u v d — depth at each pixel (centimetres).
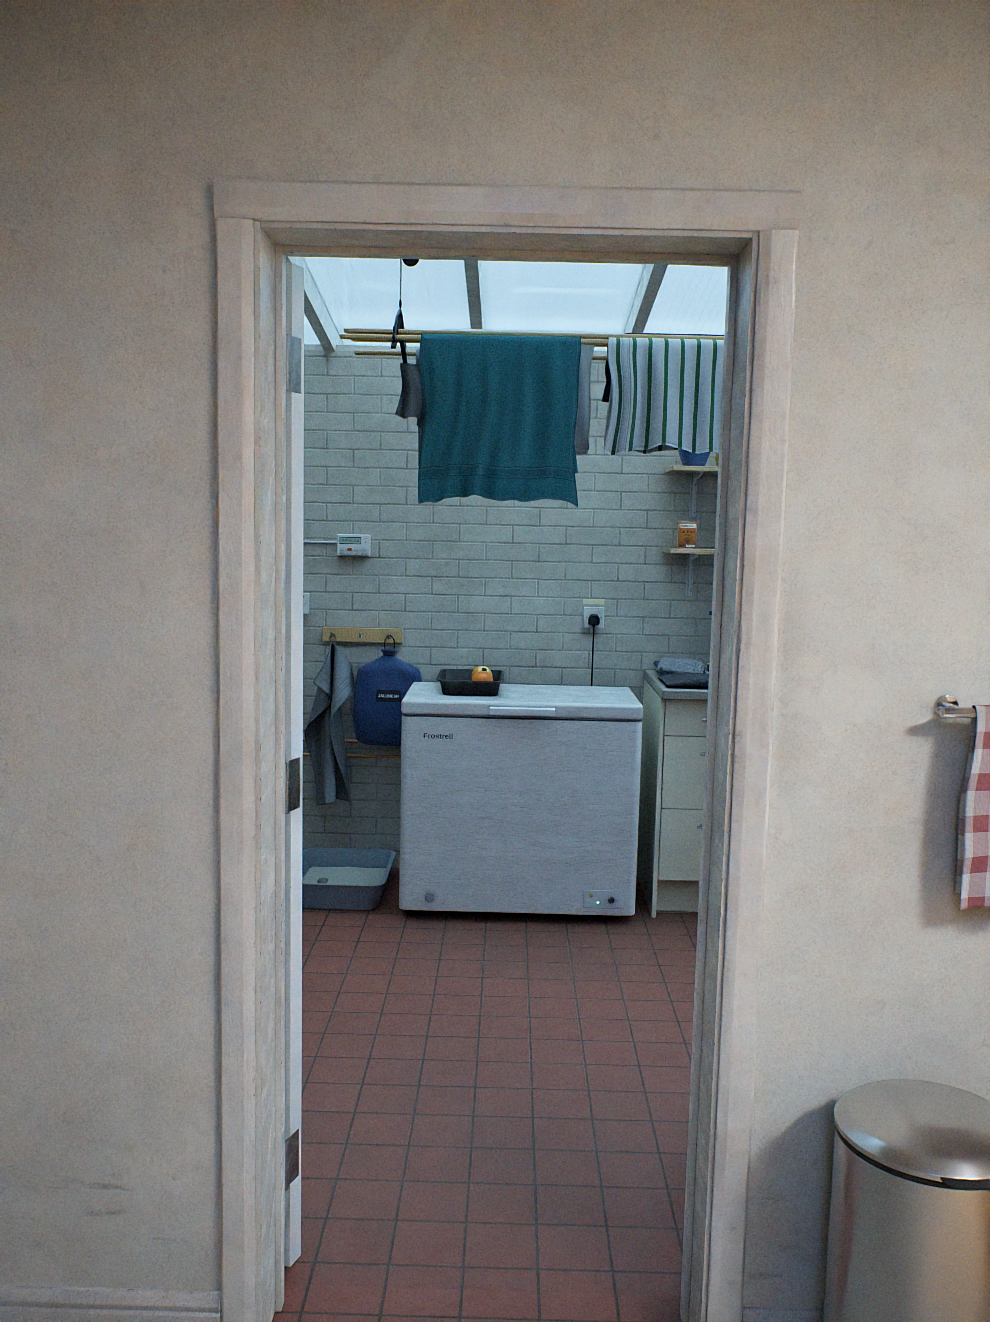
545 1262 239.1
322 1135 286.3
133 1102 205.0
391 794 504.5
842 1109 188.5
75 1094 204.9
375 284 430.3
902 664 194.0
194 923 200.9
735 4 181.9
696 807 446.1
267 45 183.5
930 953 199.9
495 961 402.6
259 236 187.0
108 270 188.0
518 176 185.4
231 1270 206.8
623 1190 265.7
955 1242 172.4
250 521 191.4
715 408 337.2
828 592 192.7
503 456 339.5
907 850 197.8
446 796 435.5
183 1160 206.2
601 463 486.4
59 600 194.5
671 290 428.8
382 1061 326.2
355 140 185.1
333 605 495.0
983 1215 172.1
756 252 186.4
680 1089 314.0
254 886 199.1
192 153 185.6
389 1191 263.1
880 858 198.0
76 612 194.7
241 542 191.4
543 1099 306.8
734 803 196.1
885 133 183.9
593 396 483.2
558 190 184.1
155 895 200.4
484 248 197.8
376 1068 322.0
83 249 187.6
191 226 187.0
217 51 183.7
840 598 192.8
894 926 199.4
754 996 199.5
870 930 199.5
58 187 186.5
